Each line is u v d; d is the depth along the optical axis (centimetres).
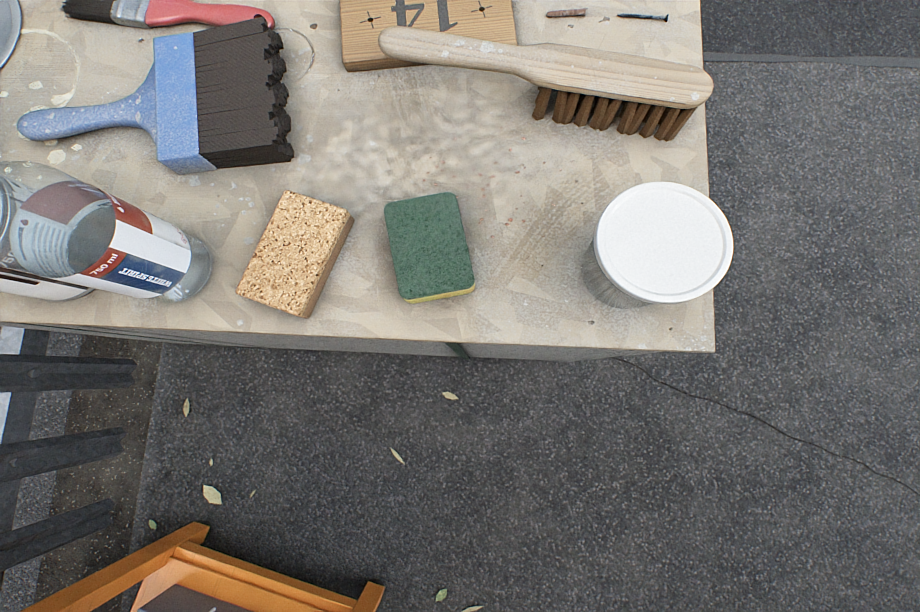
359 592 101.0
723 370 107.3
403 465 105.4
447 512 103.5
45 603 65.6
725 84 119.8
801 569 99.6
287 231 42.7
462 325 43.7
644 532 101.8
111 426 109.1
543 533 102.3
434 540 102.5
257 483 105.4
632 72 40.5
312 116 47.9
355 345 72.0
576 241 44.8
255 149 43.9
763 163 115.7
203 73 45.1
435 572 101.4
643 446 104.9
